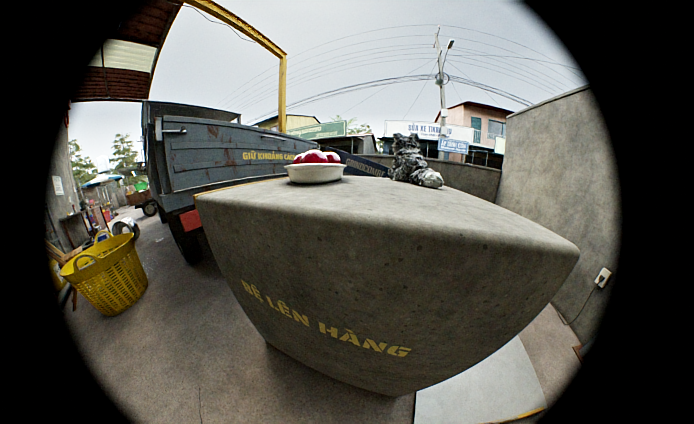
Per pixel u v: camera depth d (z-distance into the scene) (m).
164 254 1.068
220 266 0.335
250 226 0.182
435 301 0.109
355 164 0.901
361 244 0.120
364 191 0.230
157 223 1.986
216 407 0.195
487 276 0.080
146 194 2.253
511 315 0.073
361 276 0.133
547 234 0.059
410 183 0.416
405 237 0.103
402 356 0.161
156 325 0.396
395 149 0.495
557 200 0.414
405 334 0.140
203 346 0.421
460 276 0.092
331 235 0.130
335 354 0.248
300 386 0.360
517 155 0.864
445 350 0.125
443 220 0.102
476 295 0.089
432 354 0.137
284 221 0.149
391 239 0.108
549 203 0.501
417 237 0.099
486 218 0.106
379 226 0.110
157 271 0.805
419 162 0.398
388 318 0.141
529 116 0.554
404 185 0.346
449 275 0.096
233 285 0.343
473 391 0.204
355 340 0.187
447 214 0.118
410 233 0.101
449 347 0.120
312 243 0.143
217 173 0.631
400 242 0.106
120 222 0.937
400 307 0.128
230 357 0.418
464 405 0.172
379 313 0.143
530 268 0.058
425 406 0.228
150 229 1.671
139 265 0.579
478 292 0.087
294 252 0.160
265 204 0.161
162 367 0.225
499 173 1.206
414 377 0.182
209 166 0.575
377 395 0.319
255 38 1.010
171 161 0.394
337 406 0.289
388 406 0.270
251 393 0.295
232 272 0.297
